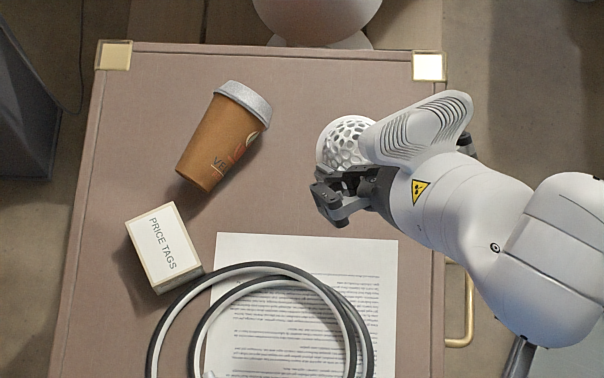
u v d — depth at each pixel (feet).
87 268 3.532
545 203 1.793
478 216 2.003
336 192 2.503
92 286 3.505
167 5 5.274
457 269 5.611
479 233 1.991
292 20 4.129
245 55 3.845
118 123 3.748
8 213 5.845
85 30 6.306
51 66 6.215
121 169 3.675
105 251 3.554
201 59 3.840
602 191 1.764
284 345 3.398
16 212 5.845
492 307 1.835
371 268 3.491
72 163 5.953
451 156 2.236
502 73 6.076
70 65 6.212
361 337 3.360
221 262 3.521
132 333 3.435
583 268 1.741
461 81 6.065
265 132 3.710
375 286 3.466
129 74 3.827
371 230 3.546
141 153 3.696
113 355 3.408
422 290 3.455
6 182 5.922
